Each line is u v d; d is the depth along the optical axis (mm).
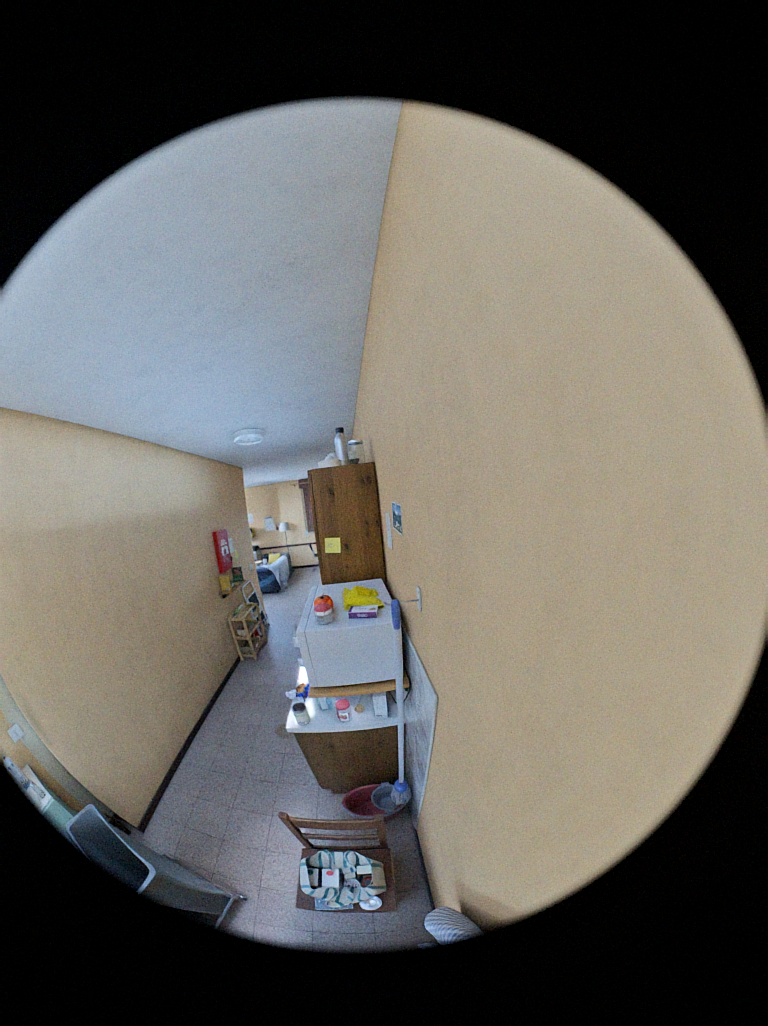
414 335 382
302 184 155
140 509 1502
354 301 683
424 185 102
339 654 772
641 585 74
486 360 205
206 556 2523
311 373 1251
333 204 237
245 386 1241
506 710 212
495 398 211
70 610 688
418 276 276
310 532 7395
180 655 1679
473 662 319
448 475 374
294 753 1399
